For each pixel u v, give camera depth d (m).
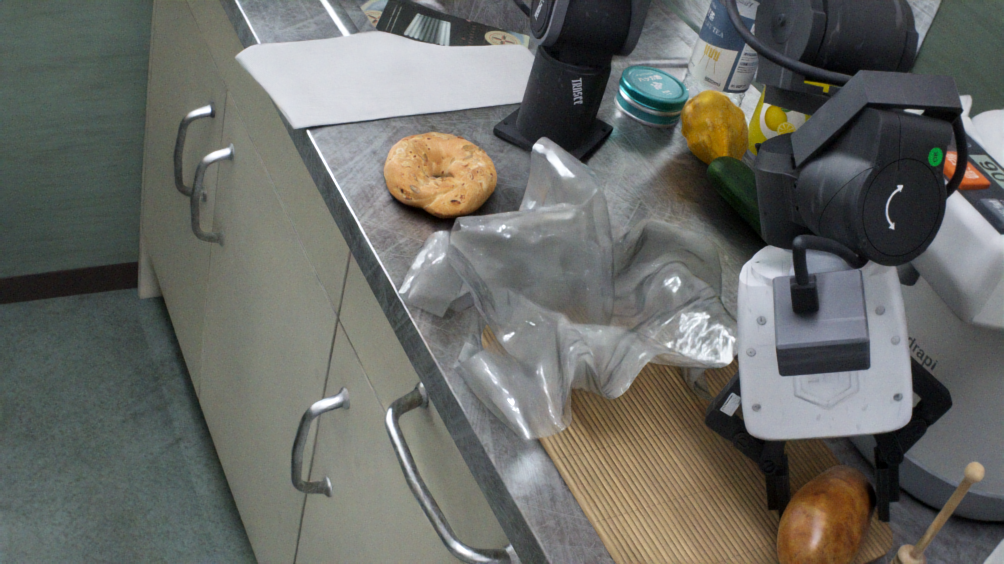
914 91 0.507
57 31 1.542
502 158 0.942
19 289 1.806
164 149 1.588
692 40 1.237
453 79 1.023
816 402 0.610
